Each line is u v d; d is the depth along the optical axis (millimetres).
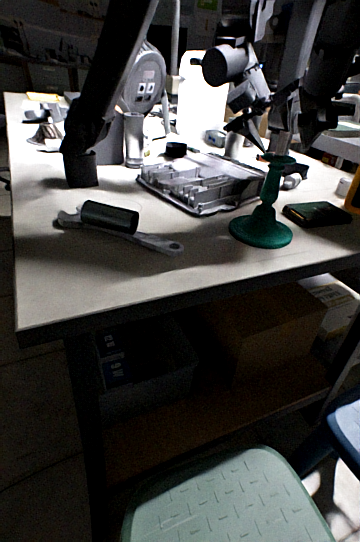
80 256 415
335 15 433
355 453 540
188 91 967
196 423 792
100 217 438
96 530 739
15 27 3423
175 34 1475
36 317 320
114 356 830
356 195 593
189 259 430
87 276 381
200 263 424
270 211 477
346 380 1199
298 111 840
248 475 493
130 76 842
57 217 500
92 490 642
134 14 454
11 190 572
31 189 582
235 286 403
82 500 834
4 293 1447
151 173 629
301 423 1044
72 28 3575
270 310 861
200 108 991
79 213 488
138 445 739
